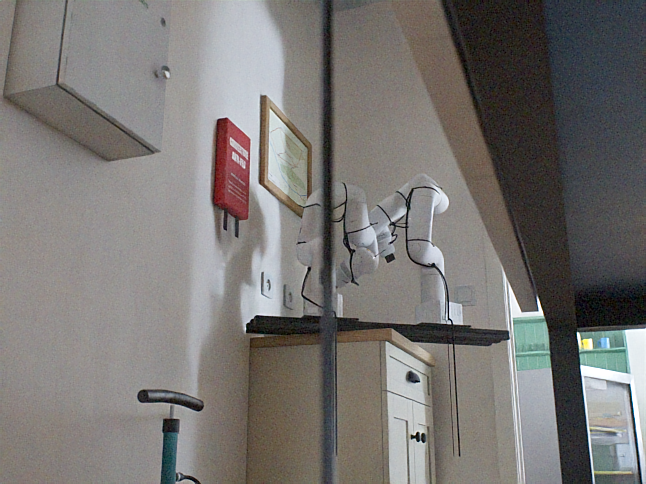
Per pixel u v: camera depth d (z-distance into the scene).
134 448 1.822
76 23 1.535
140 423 1.856
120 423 1.780
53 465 1.552
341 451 2.270
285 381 2.398
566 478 1.211
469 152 0.666
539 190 0.661
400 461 2.361
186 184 2.199
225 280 2.368
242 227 2.526
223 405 2.267
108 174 1.841
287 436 2.344
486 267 2.970
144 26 1.783
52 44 1.518
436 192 2.558
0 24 1.544
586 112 0.624
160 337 1.982
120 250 1.855
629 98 0.601
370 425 2.262
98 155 1.811
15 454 1.456
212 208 2.337
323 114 0.424
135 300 1.892
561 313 1.158
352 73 3.461
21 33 1.560
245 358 2.442
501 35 0.429
